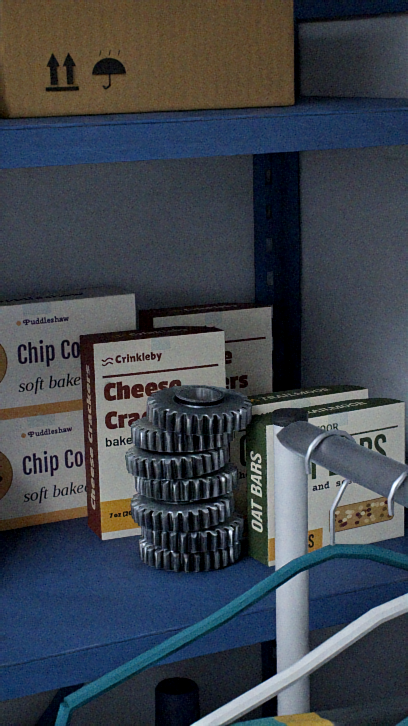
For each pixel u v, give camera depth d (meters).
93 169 1.490
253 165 1.554
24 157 0.992
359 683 1.562
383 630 1.502
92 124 1.010
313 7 1.462
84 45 1.108
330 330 1.528
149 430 1.224
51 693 1.584
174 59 1.145
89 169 1.488
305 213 1.547
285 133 1.080
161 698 1.542
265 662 1.685
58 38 1.098
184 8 1.140
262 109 1.152
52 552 1.295
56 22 1.095
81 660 1.087
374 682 1.532
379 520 1.296
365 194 1.433
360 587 1.193
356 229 1.456
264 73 1.185
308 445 0.991
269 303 1.596
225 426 1.204
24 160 0.993
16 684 1.066
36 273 1.484
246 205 1.579
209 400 1.215
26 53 1.089
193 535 1.220
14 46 1.084
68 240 1.493
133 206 1.518
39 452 1.358
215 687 1.680
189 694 1.540
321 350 1.551
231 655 1.682
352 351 1.492
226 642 1.143
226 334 1.435
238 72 1.173
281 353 1.615
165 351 1.309
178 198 1.540
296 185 1.545
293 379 1.604
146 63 1.135
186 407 1.211
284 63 1.192
